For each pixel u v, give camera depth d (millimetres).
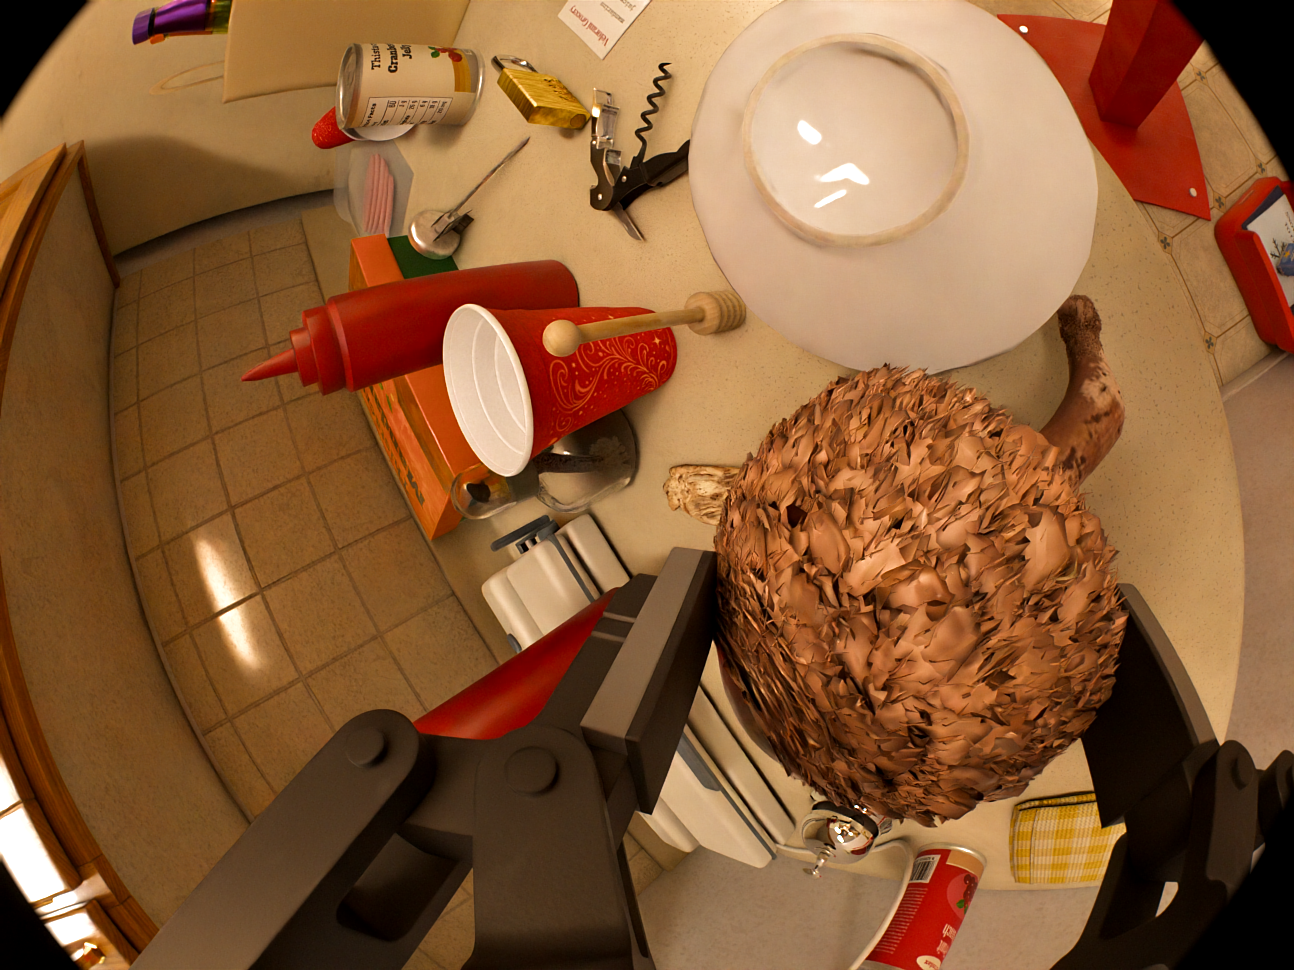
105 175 165
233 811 236
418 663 436
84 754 80
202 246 414
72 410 189
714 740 323
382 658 416
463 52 209
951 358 79
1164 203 228
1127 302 70
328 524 436
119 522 271
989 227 54
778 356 190
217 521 357
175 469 337
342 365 178
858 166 64
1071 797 118
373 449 498
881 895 252
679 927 341
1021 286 58
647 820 393
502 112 237
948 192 52
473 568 500
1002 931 124
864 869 286
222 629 323
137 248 336
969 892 155
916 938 139
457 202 322
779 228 84
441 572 491
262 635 349
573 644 218
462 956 286
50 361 140
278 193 484
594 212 227
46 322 123
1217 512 54
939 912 149
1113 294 74
